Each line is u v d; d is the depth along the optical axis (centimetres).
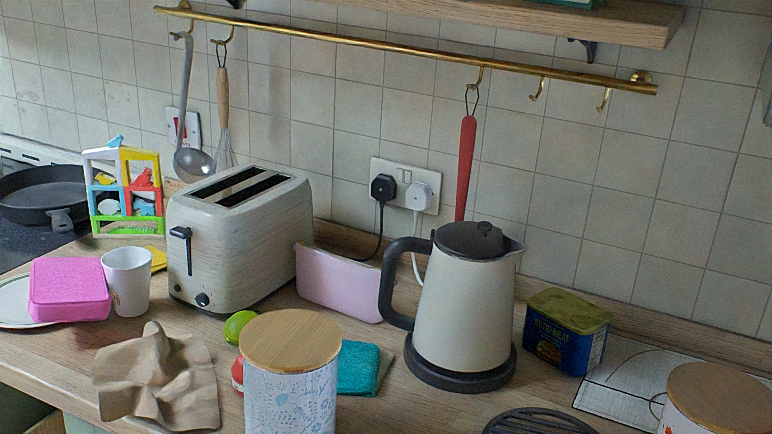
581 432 96.3
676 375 85.1
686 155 108.7
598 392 106.6
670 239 114.5
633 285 120.1
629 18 86.7
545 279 127.0
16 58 167.7
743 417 78.8
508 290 102.7
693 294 116.1
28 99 171.1
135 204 139.4
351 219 141.3
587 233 120.4
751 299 112.2
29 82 168.7
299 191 124.6
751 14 98.2
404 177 131.2
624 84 103.4
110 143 133.6
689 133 107.4
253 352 84.0
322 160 139.2
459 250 99.1
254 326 88.9
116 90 157.0
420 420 98.6
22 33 163.7
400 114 128.0
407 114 127.3
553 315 110.0
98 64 156.6
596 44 108.1
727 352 116.4
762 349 113.7
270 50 135.3
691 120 106.6
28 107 172.1
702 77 103.8
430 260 104.0
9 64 169.5
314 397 85.5
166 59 147.5
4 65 170.5
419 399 102.7
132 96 155.6
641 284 119.4
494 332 103.0
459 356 103.2
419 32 120.7
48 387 100.6
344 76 130.2
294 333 88.1
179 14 134.5
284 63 135.0
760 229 107.9
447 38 118.9
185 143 152.1
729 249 111.0
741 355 115.5
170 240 116.7
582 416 101.6
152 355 102.0
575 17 87.0
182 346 110.3
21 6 160.7
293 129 139.6
